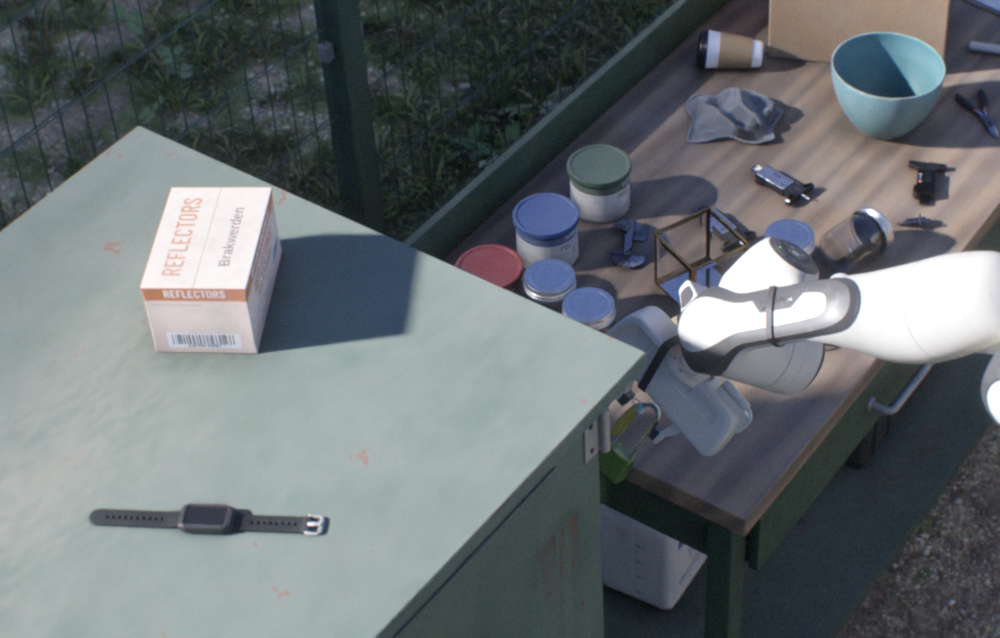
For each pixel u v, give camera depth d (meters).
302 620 1.741
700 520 2.633
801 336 2.096
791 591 3.307
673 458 2.625
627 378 1.957
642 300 2.859
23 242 2.154
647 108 3.200
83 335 2.035
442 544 1.800
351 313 2.038
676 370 2.370
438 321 2.022
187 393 1.963
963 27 3.334
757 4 3.410
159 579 1.784
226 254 1.979
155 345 2.003
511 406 1.926
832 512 3.433
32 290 2.093
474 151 4.480
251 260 1.970
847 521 3.415
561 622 2.163
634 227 2.966
